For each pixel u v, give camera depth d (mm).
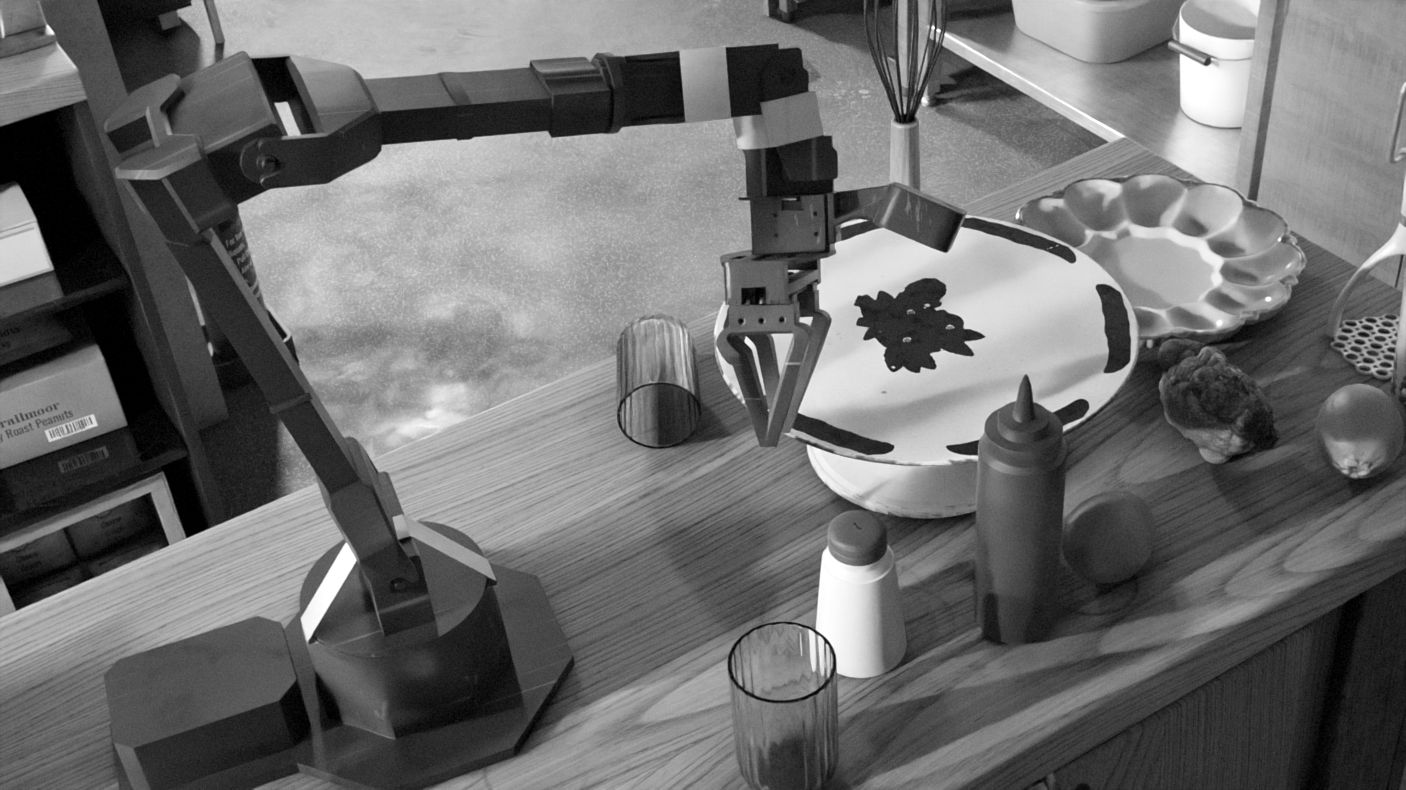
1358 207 2897
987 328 1286
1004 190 1638
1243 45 3210
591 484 1359
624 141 3870
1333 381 1390
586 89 991
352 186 3805
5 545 2465
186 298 3037
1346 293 1404
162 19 4388
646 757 1146
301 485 3043
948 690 1172
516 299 3431
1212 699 1421
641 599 1258
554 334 3332
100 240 2384
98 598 1302
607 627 1239
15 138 2618
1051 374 1239
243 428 3179
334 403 3216
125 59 4341
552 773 1142
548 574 1285
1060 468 1111
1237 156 3261
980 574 1179
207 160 903
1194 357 1317
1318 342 1429
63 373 2448
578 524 1325
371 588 1107
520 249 3567
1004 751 1129
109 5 4255
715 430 1399
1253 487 1303
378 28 4380
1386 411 1269
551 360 3269
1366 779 1645
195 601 1292
